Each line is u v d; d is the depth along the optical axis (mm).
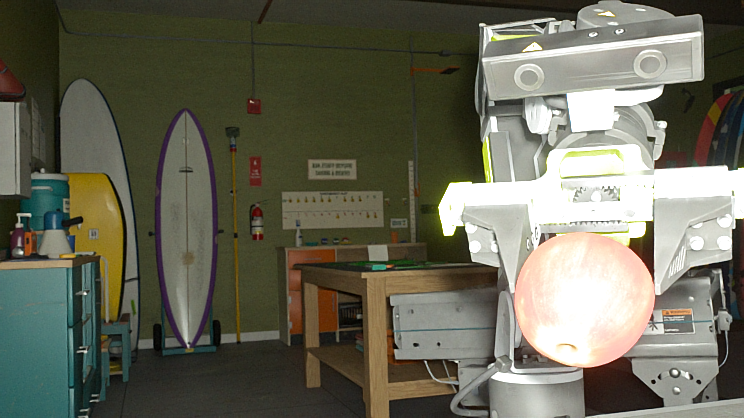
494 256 425
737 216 392
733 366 4862
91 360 3910
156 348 6363
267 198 7010
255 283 6936
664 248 358
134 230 6205
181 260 6310
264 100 7047
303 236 7100
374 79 7403
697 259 378
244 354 6063
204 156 6521
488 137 762
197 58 6871
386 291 3293
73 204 4945
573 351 342
